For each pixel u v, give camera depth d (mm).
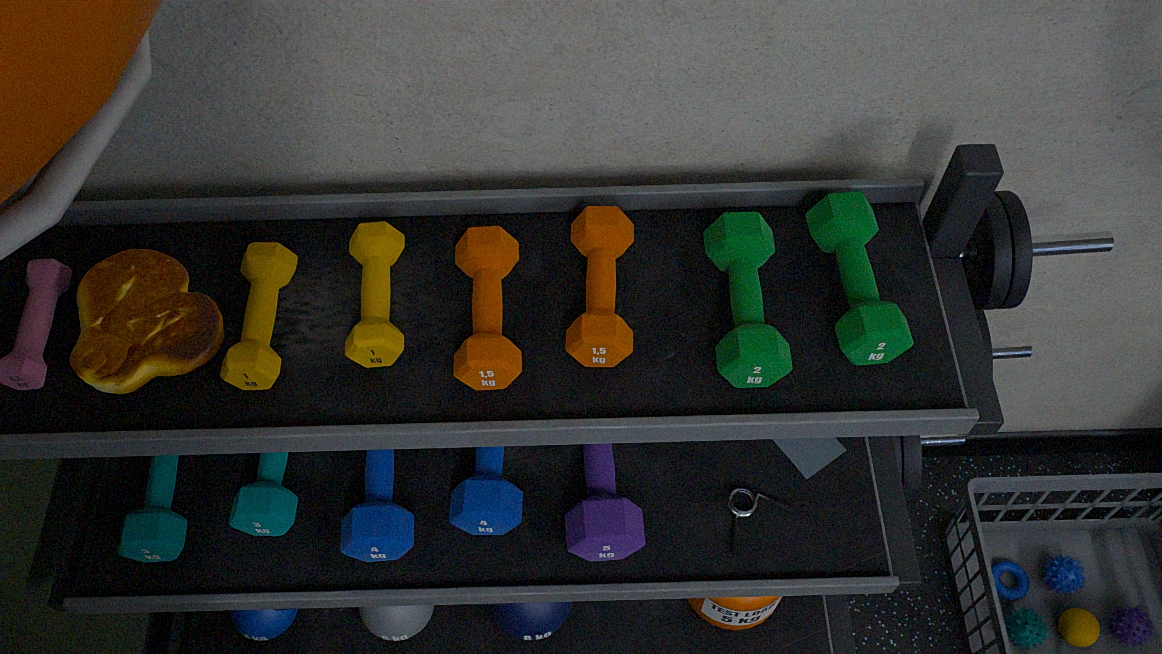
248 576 1224
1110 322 1462
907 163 1141
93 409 967
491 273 992
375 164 1123
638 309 1016
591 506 1175
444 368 984
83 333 951
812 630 1548
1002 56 1000
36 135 347
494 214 1083
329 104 1039
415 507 1266
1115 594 1706
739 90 1034
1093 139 1112
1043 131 1098
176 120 1055
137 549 1187
